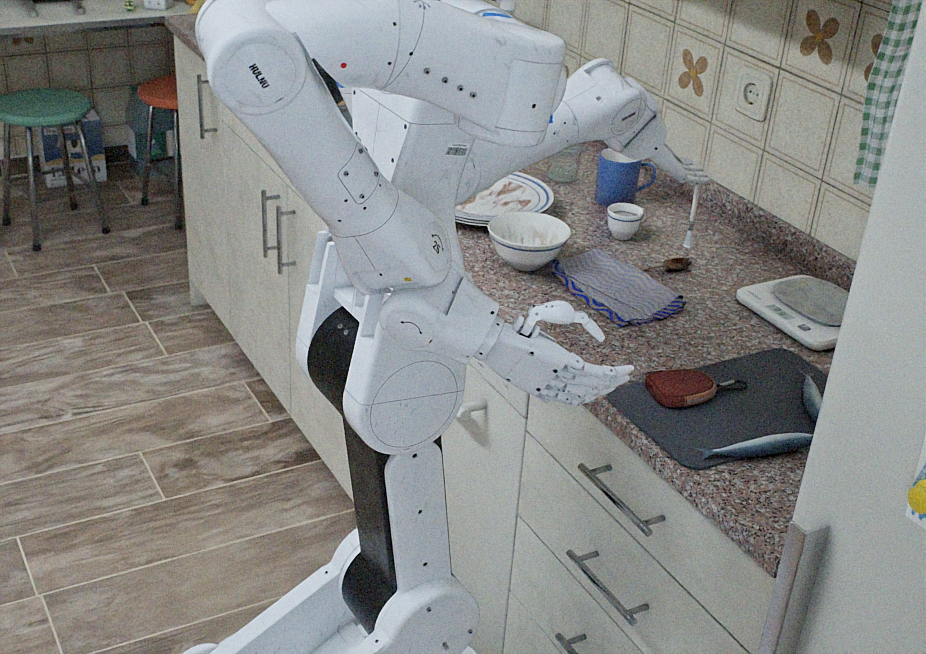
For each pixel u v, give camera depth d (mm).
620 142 1854
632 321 1884
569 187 2357
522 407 1933
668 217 2257
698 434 1620
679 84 2335
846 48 1945
